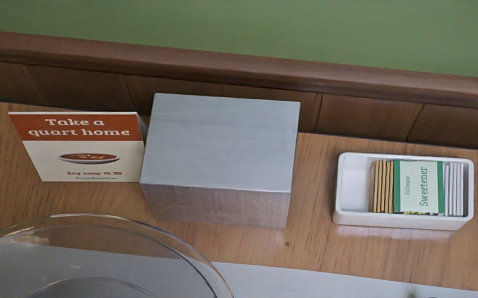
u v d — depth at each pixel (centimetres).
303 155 95.3
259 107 81.2
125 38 83.9
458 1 69.6
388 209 88.2
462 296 89.4
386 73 83.5
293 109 81.1
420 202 87.7
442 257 91.0
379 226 92.3
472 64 80.6
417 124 96.1
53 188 94.2
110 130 84.0
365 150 95.4
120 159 89.5
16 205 93.5
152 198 83.7
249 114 80.9
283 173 78.8
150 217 92.9
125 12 78.4
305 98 92.5
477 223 92.3
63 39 85.1
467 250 91.2
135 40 84.1
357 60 82.7
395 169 89.2
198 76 87.8
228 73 84.6
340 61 83.3
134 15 78.8
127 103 100.3
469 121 93.4
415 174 88.8
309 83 84.8
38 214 93.1
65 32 84.1
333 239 91.8
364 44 79.2
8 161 95.3
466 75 83.2
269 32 79.0
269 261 91.0
